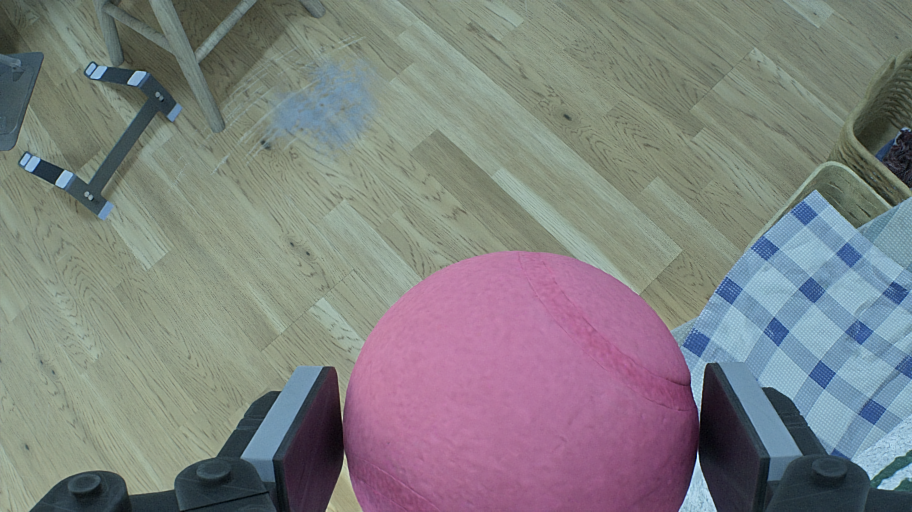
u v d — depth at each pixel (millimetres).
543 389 119
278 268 1327
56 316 1330
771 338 348
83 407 1267
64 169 1338
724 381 129
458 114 1403
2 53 1565
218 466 105
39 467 1235
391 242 1327
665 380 129
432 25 1476
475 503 119
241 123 1435
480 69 1432
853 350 343
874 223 367
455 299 133
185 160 1418
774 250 363
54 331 1321
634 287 1265
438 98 1418
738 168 1324
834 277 355
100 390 1276
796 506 91
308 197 1369
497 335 125
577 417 118
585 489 118
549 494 117
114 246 1369
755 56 1400
